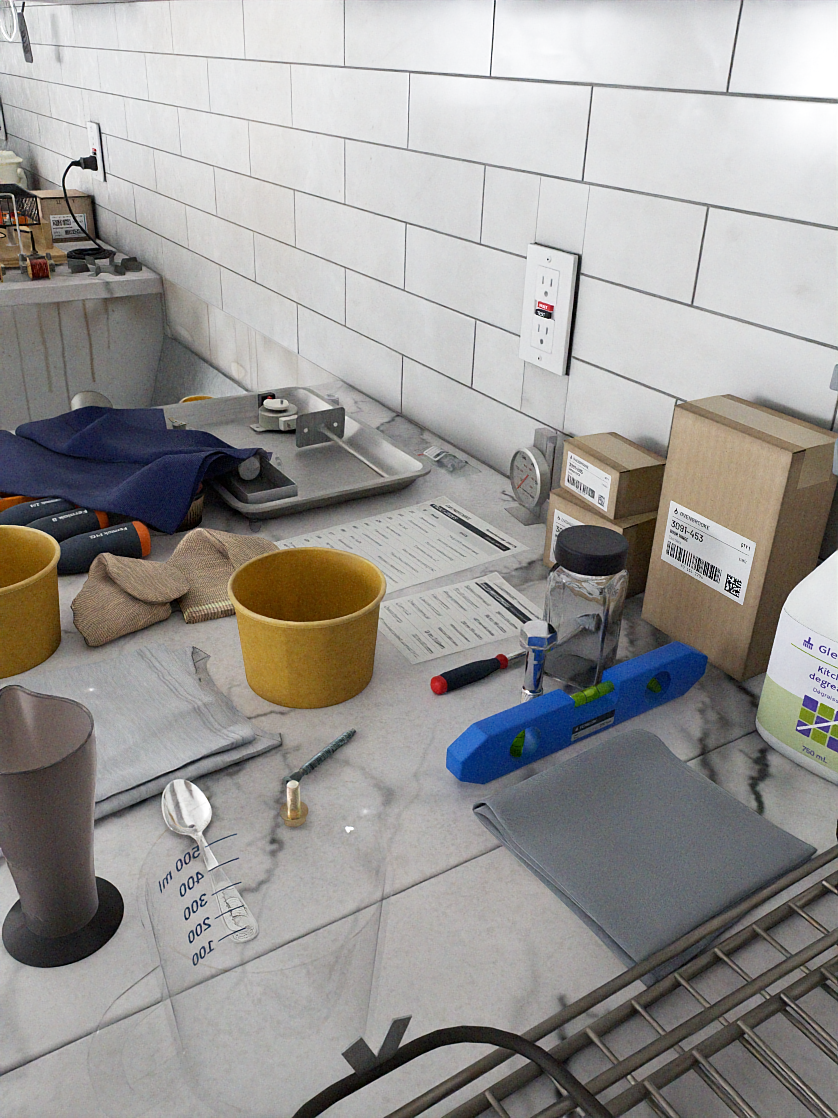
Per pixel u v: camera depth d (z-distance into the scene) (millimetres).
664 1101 424
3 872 553
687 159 778
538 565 904
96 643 749
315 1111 385
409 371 1216
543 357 971
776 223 722
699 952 519
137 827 588
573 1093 396
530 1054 410
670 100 779
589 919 535
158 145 1799
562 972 505
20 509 910
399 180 1139
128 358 1988
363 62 1148
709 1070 438
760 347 758
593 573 683
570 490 868
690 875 558
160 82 1720
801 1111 443
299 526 962
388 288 1215
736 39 718
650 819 600
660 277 829
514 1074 446
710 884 551
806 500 689
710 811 607
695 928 526
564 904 545
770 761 662
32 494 947
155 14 1668
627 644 788
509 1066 458
